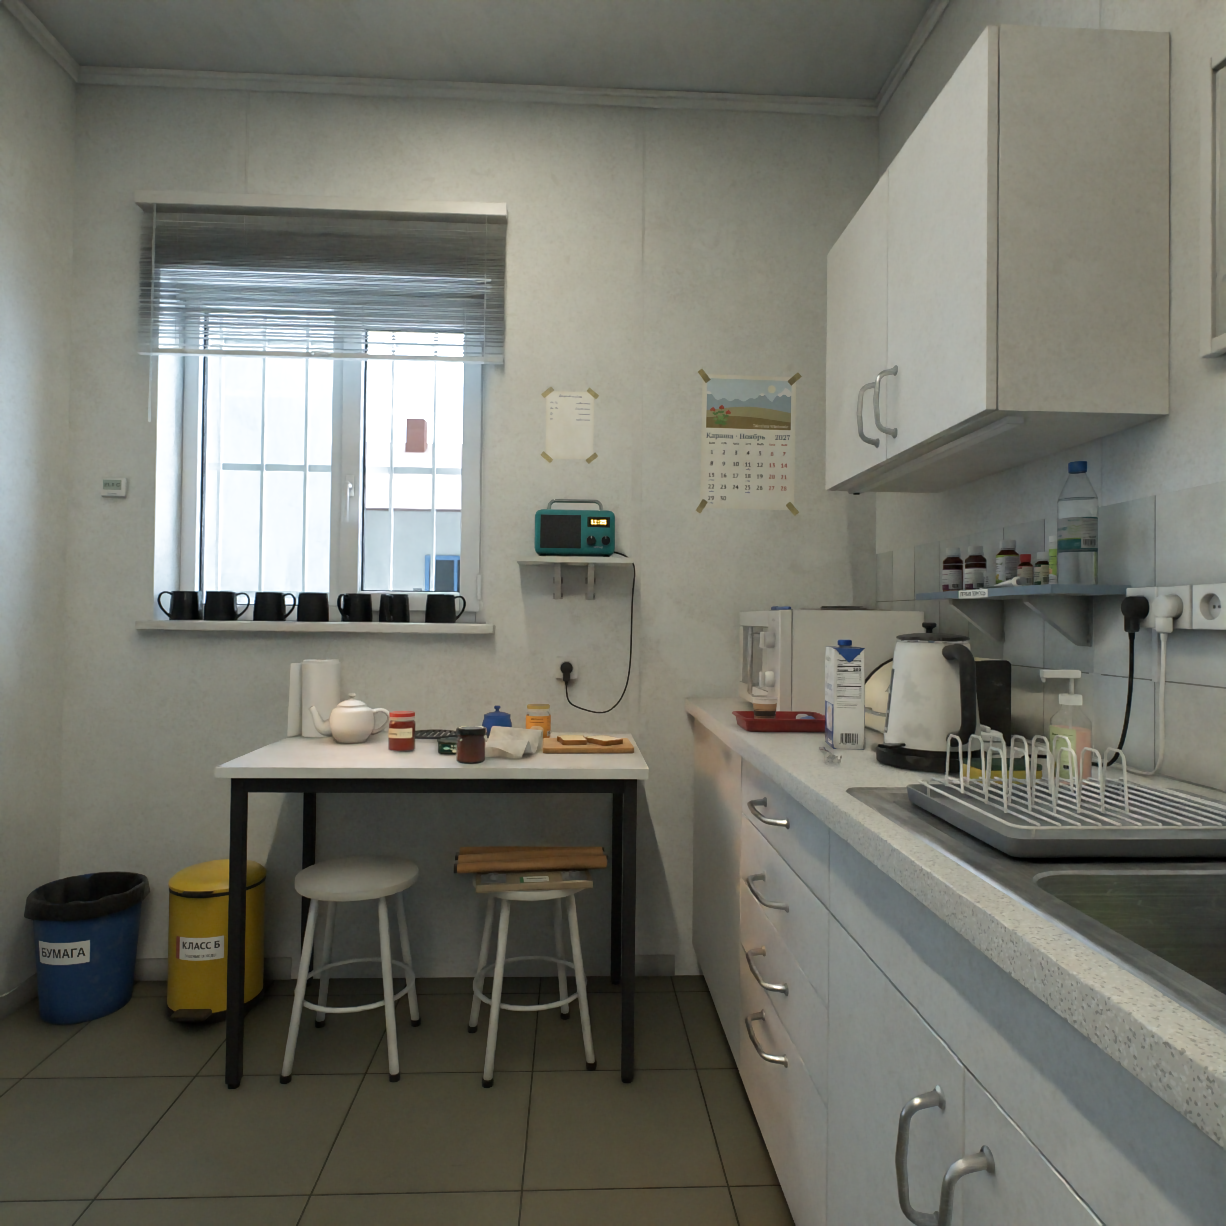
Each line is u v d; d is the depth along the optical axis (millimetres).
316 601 2398
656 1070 1929
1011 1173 675
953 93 1375
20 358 2173
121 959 2184
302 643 2407
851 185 2506
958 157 1354
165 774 2383
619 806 2384
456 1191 1515
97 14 2177
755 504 2476
